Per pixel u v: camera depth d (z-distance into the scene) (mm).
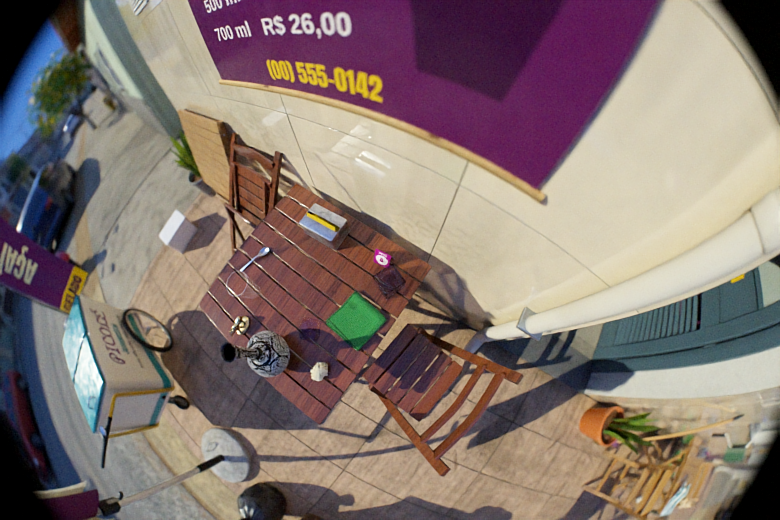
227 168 1165
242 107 742
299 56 405
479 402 734
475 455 1223
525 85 256
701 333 493
